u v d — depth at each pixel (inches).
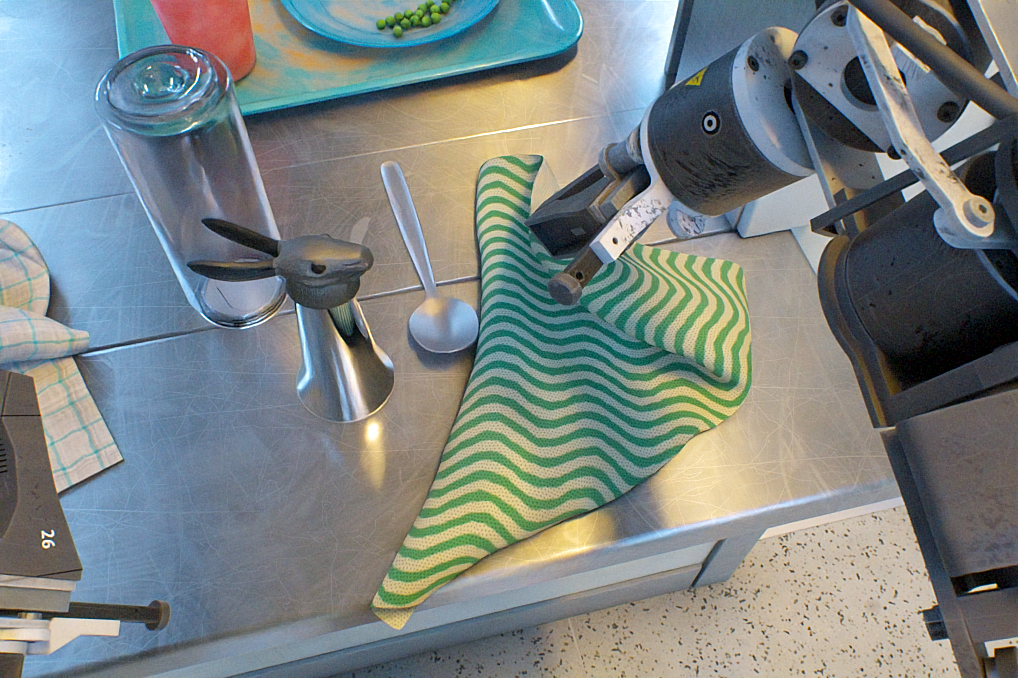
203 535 18.43
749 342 20.17
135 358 20.82
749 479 19.23
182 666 17.93
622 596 51.97
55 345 20.11
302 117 25.38
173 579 17.91
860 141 11.45
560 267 18.30
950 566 8.72
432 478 19.19
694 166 13.00
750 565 55.03
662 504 18.90
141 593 17.75
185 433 19.74
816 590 54.19
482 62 25.57
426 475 19.23
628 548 18.55
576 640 52.40
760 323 21.52
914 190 23.94
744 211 22.43
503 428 18.57
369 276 22.22
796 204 22.19
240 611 17.57
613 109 25.66
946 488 8.83
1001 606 8.94
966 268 9.24
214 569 18.03
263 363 20.77
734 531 19.34
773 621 53.13
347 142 24.83
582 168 24.35
